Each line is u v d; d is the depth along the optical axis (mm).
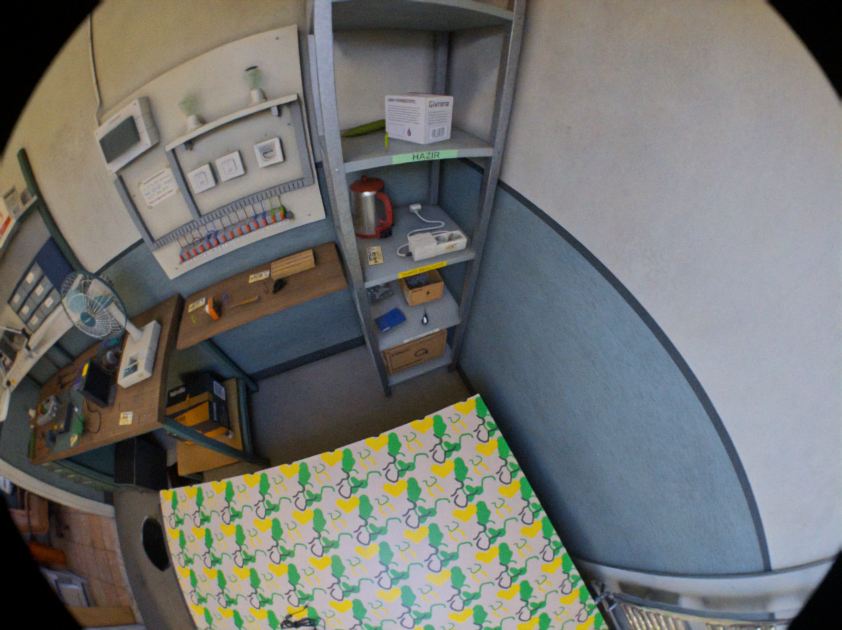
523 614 411
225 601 320
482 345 1214
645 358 445
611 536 603
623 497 551
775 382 163
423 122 529
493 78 517
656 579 357
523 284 791
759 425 188
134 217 452
